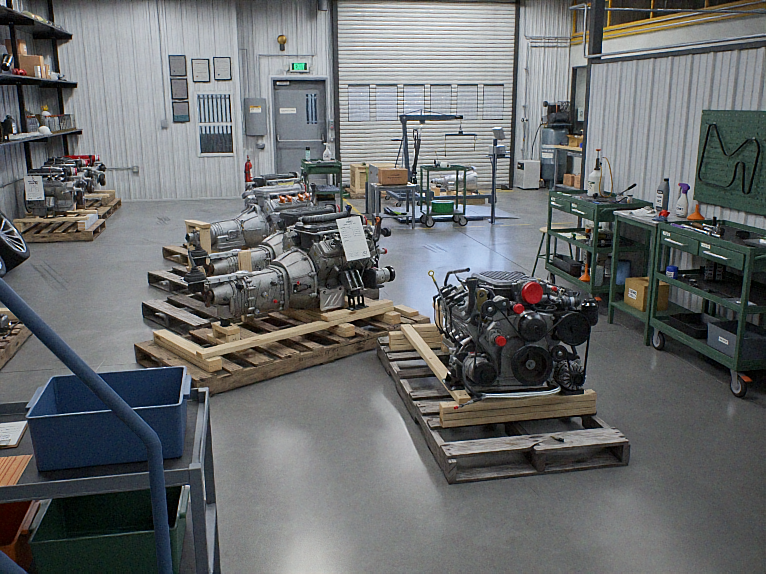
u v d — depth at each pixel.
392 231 10.004
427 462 3.632
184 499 2.040
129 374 2.058
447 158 14.384
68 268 7.899
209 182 13.262
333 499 3.301
